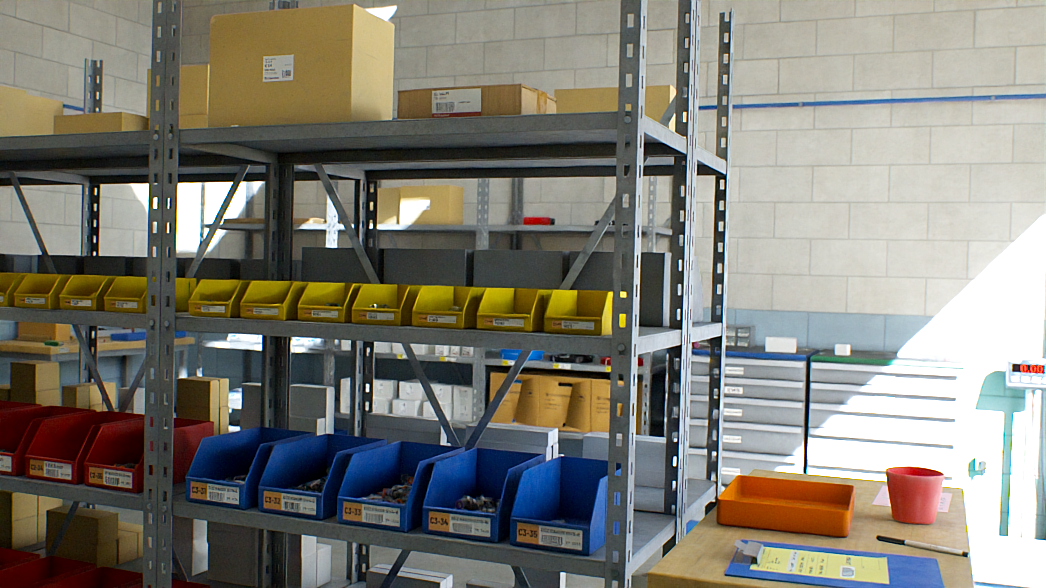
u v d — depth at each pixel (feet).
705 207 19.120
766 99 18.667
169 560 6.841
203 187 21.515
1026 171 17.030
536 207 20.418
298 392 9.238
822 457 16.504
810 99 18.368
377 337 6.219
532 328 5.876
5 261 9.799
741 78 18.837
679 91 6.783
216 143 7.278
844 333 18.187
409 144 7.239
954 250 17.475
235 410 23.290
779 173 18.593
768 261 18.686
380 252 7.832
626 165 8.237
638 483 7.780
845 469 16.368
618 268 5.620
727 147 7.876
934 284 17.604
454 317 6.053
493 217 20.779
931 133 17.596
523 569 8.256
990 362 17.275
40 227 20.321
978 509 17.367
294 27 6.536
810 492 6.916
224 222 21.467
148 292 6.884
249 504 6.680
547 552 5.830
